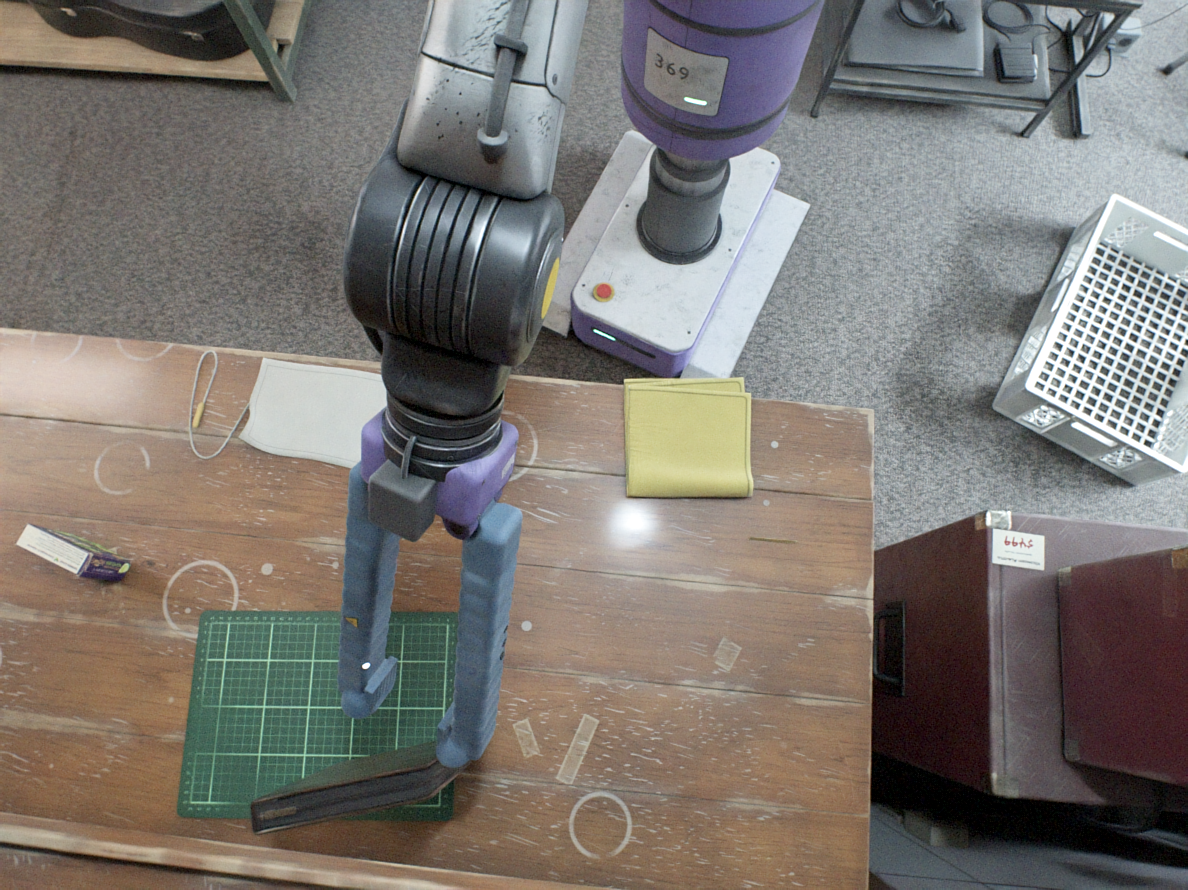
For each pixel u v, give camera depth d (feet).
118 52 6.478
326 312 6.197
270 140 6.621
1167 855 4.252
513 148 1.006
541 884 1.408
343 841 2.558
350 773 2.092
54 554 2.570
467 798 2.594
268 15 6.465
